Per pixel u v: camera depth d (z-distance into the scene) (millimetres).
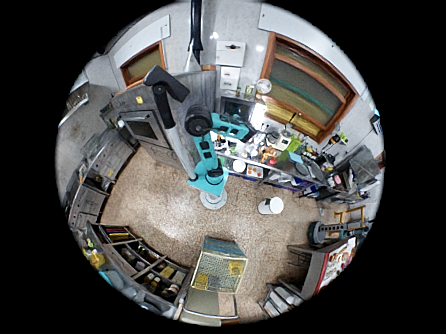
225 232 1185
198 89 646
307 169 1002
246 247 1034
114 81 758
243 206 1446
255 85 852
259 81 755
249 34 332
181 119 604
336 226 507
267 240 1081
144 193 1385
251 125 355
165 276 419
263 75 699
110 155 1116
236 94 842
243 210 1406
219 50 567
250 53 531
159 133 760
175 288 284
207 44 512
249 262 866
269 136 1136
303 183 1299
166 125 281
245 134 361
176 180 1628
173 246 955
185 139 763
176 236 1066
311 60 303
